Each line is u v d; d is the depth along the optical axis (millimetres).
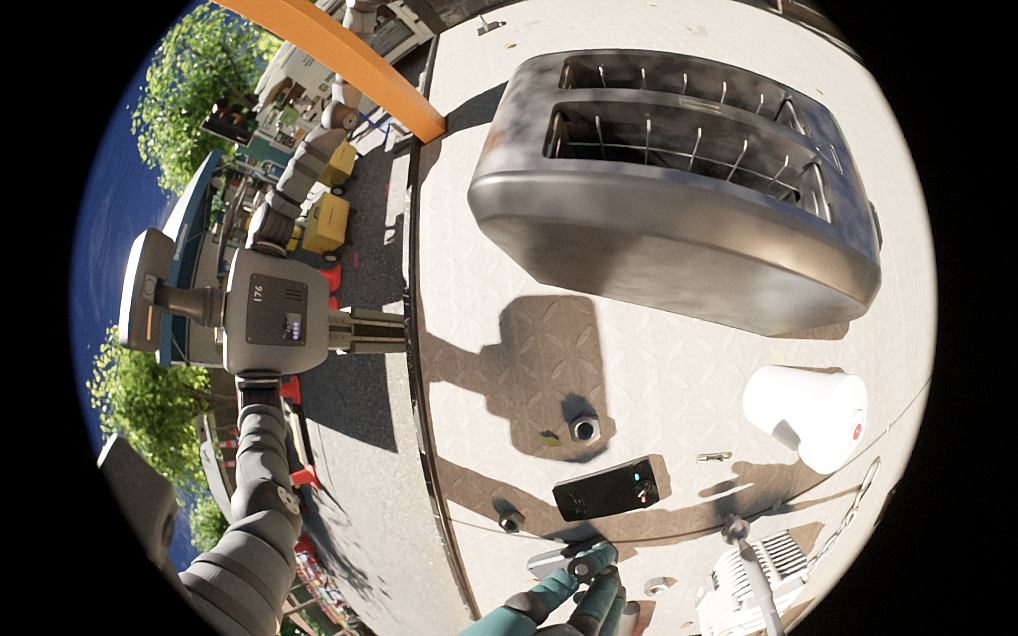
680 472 175
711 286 102
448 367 313
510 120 104
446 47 497
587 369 239
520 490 248
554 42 316
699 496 156
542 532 224
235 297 242
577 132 113
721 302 117
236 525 53
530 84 102
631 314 227
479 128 352
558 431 242
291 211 350
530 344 270
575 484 206
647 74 86
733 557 90
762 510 104
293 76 1826
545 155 99
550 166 90
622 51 79
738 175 84
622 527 186
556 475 234
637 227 82
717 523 132
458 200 344
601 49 85
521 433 259
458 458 290
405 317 342
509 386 274
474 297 309
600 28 273
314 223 1855
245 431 179
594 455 221
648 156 110
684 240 75
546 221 102
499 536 246
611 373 228
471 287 312
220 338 281
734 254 65
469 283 315
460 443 291
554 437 243
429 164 390
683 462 176
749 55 126
